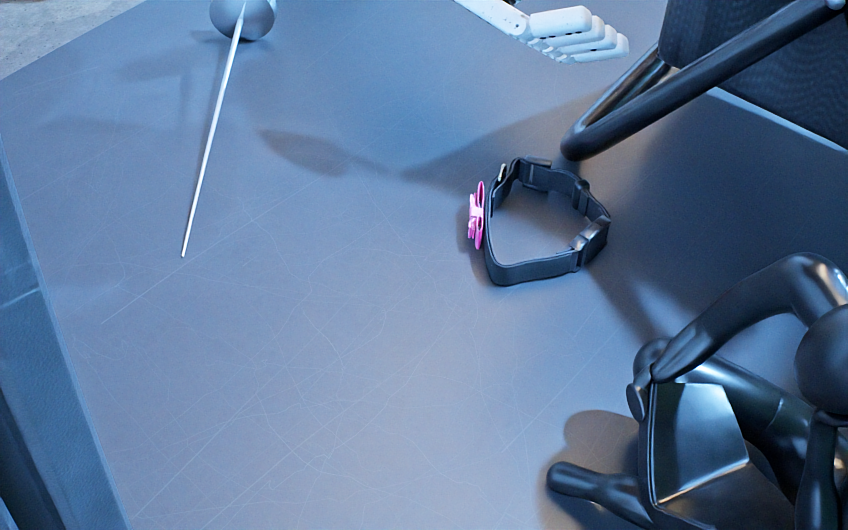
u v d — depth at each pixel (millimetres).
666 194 554
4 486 95
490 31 668
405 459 422
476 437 431
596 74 637
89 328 465
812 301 303
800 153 590
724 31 469
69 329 463
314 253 508
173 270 495
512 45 656
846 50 432
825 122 462
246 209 529
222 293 485
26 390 84
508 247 517
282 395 443
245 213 527
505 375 457
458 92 614
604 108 584
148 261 498
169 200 532
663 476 369
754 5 456
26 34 1968
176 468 412
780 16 403
